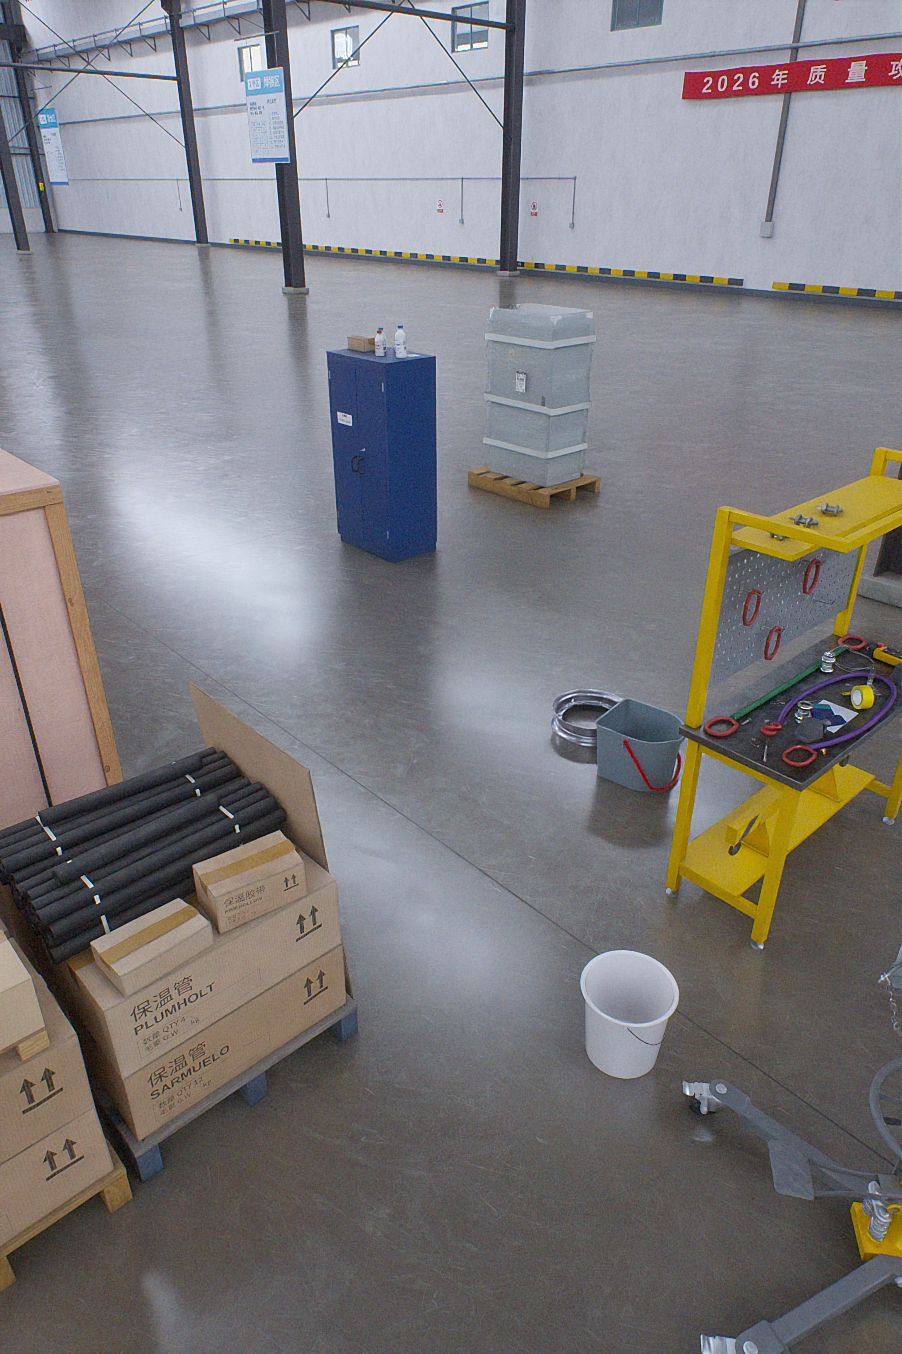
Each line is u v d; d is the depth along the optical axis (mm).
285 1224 2225
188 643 5045
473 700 4500
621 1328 2026
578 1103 2523
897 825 3632
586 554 6298
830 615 3389
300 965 2470
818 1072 2615
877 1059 2655
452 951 3022
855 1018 2786
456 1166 2359
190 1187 2306
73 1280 2109
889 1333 2019
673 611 5457
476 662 4860
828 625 5292
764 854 3209
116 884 2215
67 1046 1971
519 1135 2437
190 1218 2237
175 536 6582
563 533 6678
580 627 5253
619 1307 2064
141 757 4038
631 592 5710
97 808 2474
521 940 3068
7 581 2924
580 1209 2261
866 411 10390
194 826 2395
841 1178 2233
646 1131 2449
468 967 2960
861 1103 2527
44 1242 2184
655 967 2641
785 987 2893
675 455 8641
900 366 13039
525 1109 2506
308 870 2470
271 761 2458
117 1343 1995
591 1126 2461
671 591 5728
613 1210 2259
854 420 9983
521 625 5273
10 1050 1937
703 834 3316
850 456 8639
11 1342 1995
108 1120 2403
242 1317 2042
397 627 5241
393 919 3153
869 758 4058
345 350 5906
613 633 5184
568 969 2955
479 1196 2289
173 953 2131
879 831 3597
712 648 2799
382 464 5827
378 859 3433
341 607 5486
